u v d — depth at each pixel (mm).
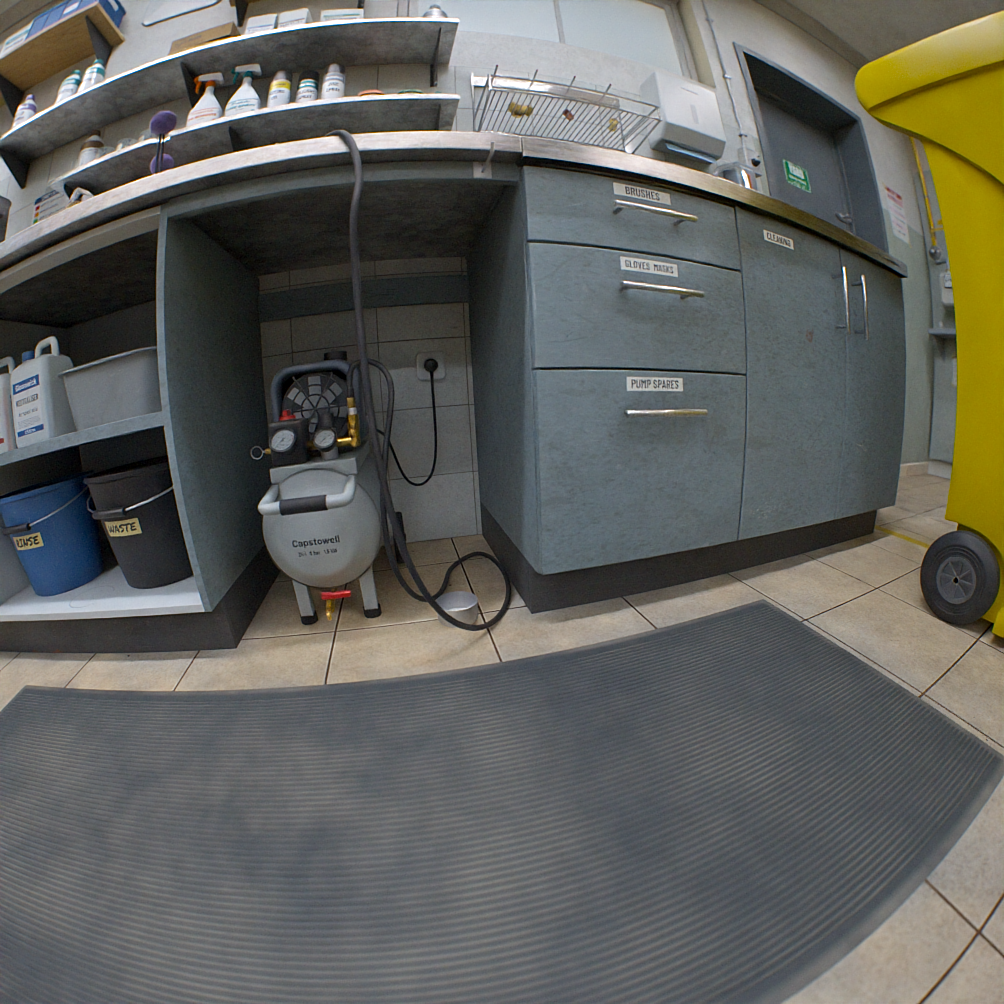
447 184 654
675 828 363
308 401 830
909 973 113
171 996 139
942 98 289
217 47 568
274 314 1020
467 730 549
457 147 525
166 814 345
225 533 771
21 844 203
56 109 441
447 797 433
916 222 1521
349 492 691
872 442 926
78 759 376
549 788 442
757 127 1177
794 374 800
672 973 207
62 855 224
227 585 748
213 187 477
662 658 677
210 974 177
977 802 234
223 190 484
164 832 318
